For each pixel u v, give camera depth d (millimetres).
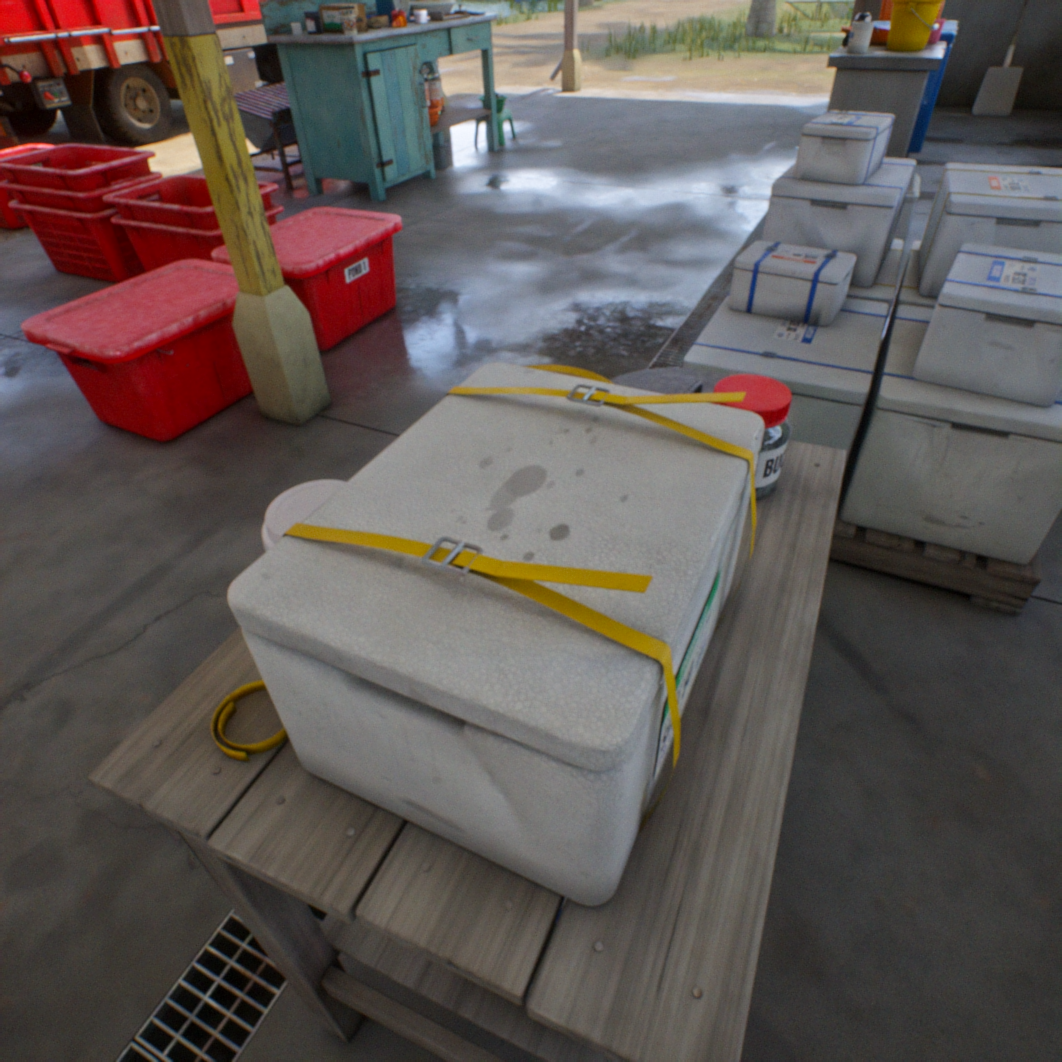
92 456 2072
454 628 371
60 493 1930
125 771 513
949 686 1345
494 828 416
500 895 438
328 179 4640
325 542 430
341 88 3848
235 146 1747
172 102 7519
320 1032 939
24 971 1007
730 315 1673
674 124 5757
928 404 1331
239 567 1671
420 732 383
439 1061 911
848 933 1014
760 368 1459
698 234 3519
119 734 1315
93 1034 945
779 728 525
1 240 3788
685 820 472
